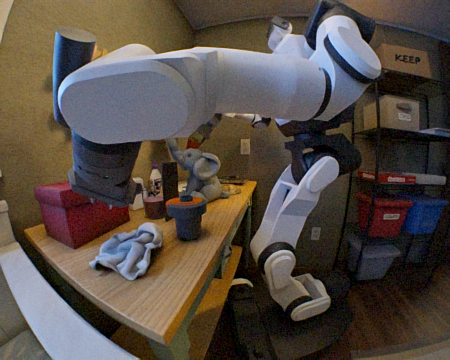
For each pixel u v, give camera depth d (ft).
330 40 0.392
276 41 1.466
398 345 1.258
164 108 0.322
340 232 3.516
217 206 1.881
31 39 0.618
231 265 3.181
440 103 2.339
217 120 2.711
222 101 0.421
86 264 0.645
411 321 1.538
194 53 0.306
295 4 2.668
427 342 1.056
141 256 0.736
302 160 1.583
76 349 0.238
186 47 3.395
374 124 2.534
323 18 0.702
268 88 0.409
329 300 1.777
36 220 0.912
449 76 1.864
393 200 2.446
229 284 2.607
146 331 0.402
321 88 0.424
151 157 2.718
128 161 0.543
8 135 0.654
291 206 1.501
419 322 1.443
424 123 2.585
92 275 0.581
